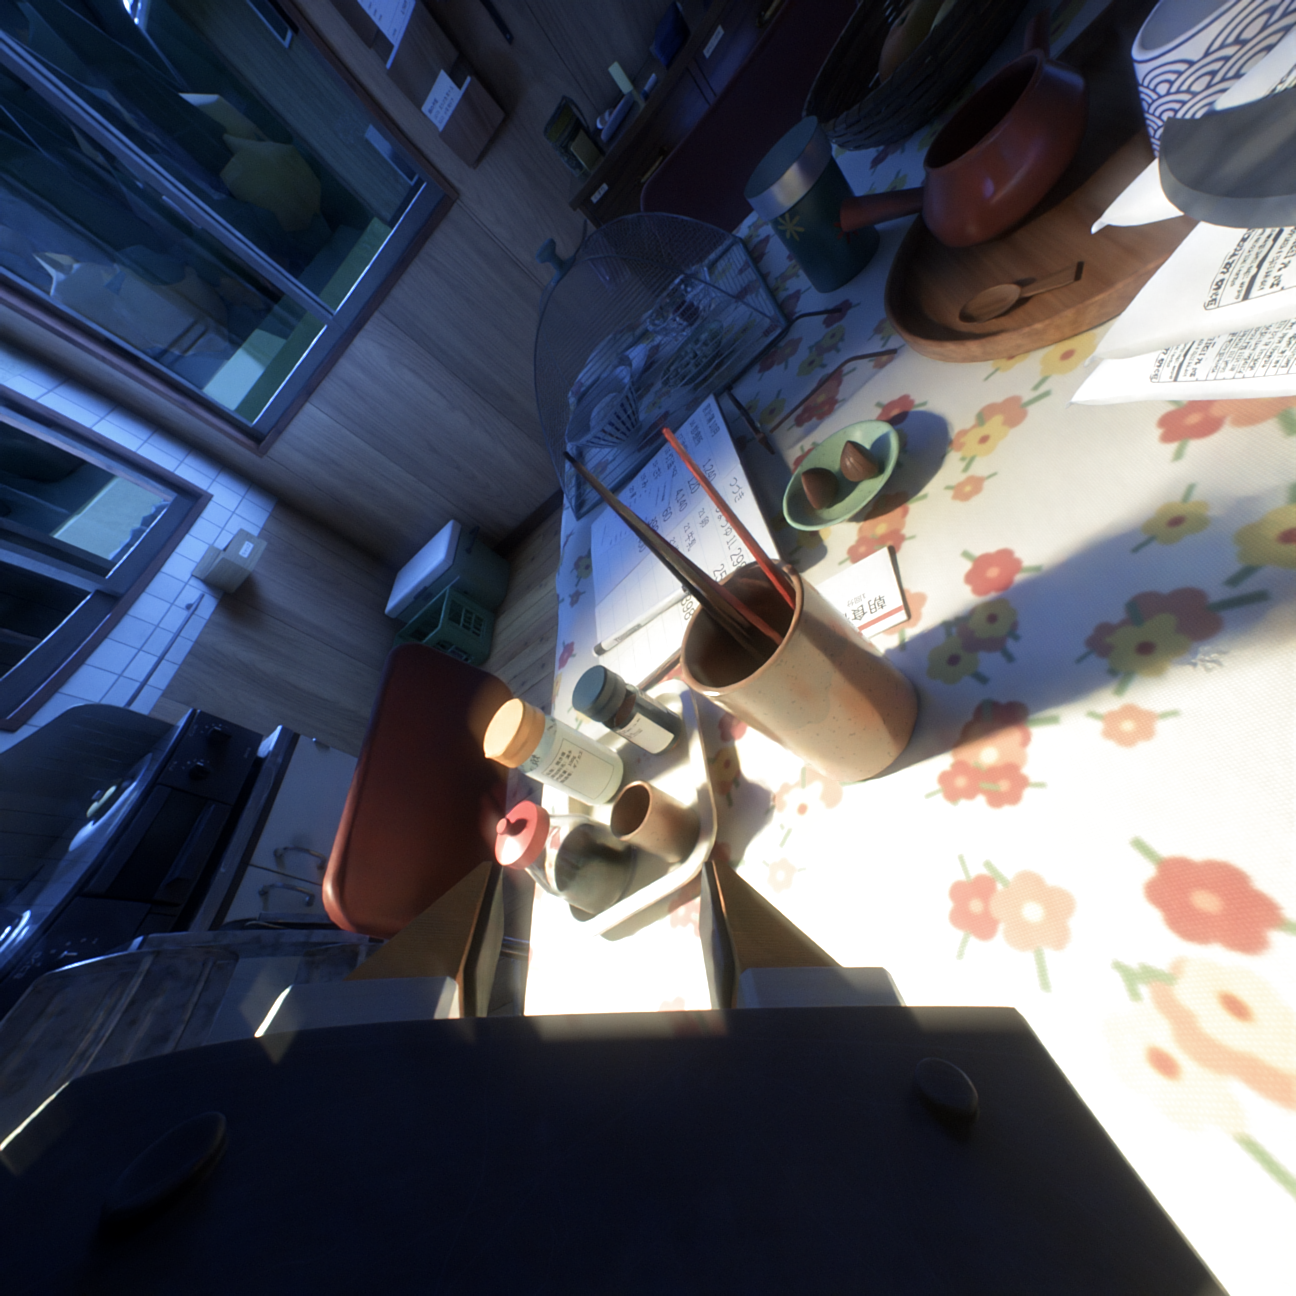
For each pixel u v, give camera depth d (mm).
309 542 2840
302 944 1352
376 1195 69
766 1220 67
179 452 2623
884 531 502
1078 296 477
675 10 1720
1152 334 334
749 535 352
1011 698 374
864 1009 89
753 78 1036
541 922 549
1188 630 333
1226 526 347
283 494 2833
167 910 1382
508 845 461
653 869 490
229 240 2261
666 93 1711
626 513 326
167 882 1397
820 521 537
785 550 564
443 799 755
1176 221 457
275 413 2658
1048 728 353
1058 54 654
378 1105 76
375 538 3006
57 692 1967
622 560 730
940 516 472
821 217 674
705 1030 85
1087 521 396
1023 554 414
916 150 754
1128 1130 272
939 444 509
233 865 1496
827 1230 67
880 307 654
